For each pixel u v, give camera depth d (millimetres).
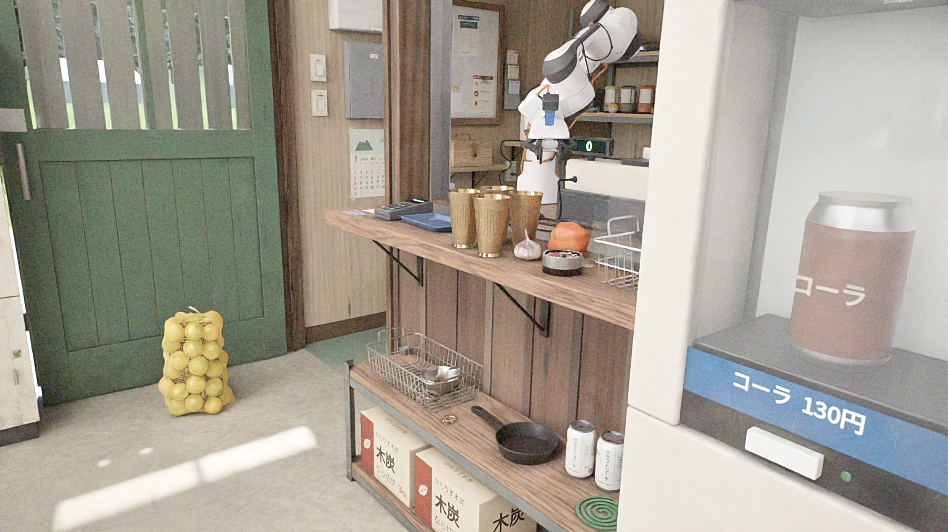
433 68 2160
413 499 1882
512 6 3701
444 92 2189
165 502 2001
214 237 2833
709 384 495
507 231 1580
